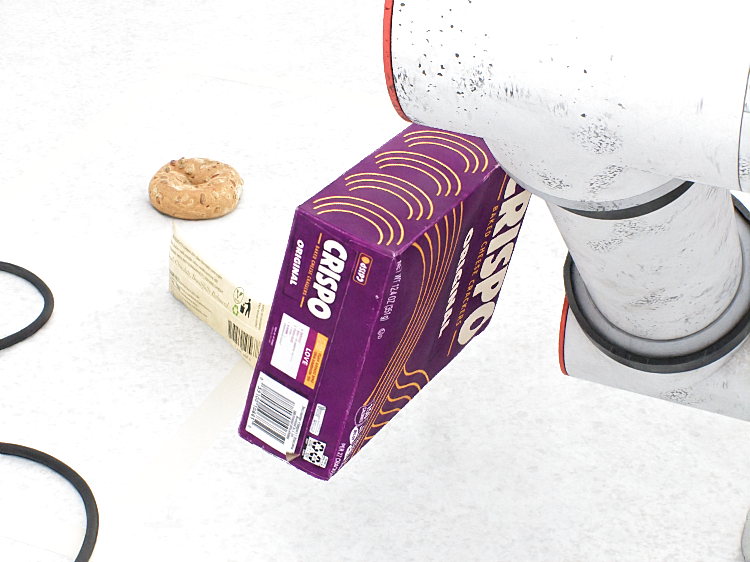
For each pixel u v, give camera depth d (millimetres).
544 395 1235
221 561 1052
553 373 1262
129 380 1233
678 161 619
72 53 1798
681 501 1125
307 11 1938
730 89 585
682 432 1198
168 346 1277
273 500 1110
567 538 1085
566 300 1014
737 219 964
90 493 1097
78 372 1240
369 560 1058
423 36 626
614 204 706
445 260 924
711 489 1138
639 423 1207
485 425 1197
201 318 1300
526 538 1084
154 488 1117
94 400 1208
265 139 1619
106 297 1339
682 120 600
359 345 878
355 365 885
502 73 620
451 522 1096
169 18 1902
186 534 1075
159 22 1890
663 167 629
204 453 1155
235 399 1215
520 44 611
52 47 1811
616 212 743
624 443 1183
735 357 981
